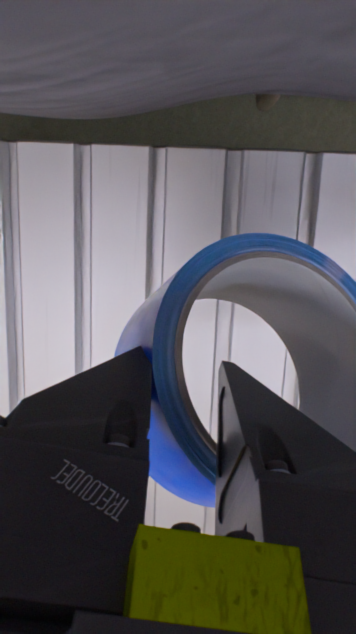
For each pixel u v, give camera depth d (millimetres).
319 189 302
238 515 124
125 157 306
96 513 100
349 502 114
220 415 166
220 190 306
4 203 318
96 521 99
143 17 133
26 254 323
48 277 325
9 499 99
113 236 317
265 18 153
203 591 82
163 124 1128
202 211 310
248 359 329
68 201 314
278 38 177
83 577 90
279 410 150
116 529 99
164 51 172
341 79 241
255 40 177
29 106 251
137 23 137
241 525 120
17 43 137
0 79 180
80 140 1148
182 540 88
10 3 108
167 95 257
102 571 91
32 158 309
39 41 137
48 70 170
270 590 85
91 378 144
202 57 191
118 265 321
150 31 146
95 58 163
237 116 1114
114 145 304
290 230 309
